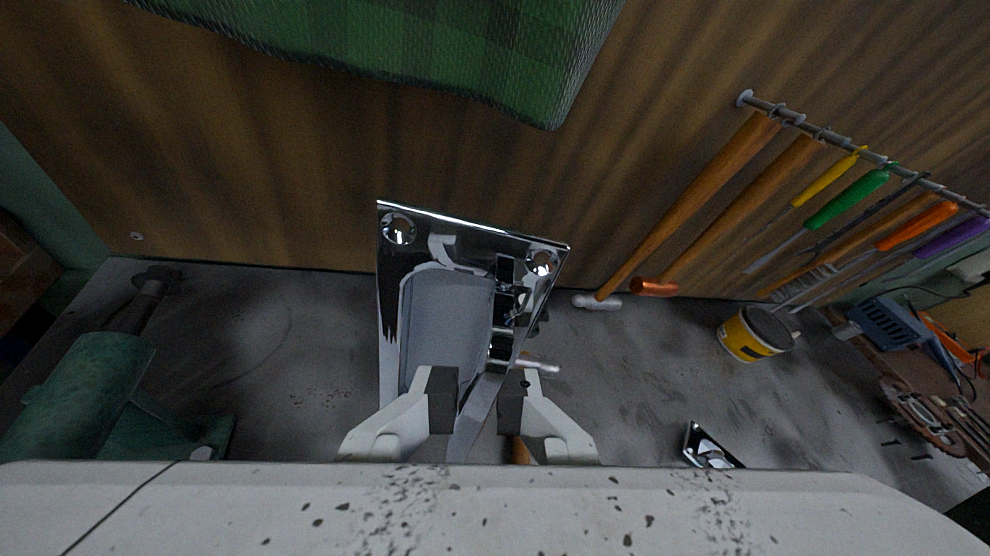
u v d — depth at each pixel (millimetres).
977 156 477
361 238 365
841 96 343
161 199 285
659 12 247
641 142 338
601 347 499
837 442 549
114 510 52
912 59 325
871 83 338
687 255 449
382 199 87
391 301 112
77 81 212
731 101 321
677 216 370
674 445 427
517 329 121
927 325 1015
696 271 583
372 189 318
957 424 722
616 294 607
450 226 91
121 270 328
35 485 55
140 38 202
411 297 126
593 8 125
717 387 534
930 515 60
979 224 556
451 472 63
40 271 312
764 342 556
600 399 433
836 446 542
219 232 322
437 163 310
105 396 164
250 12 110
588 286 549
